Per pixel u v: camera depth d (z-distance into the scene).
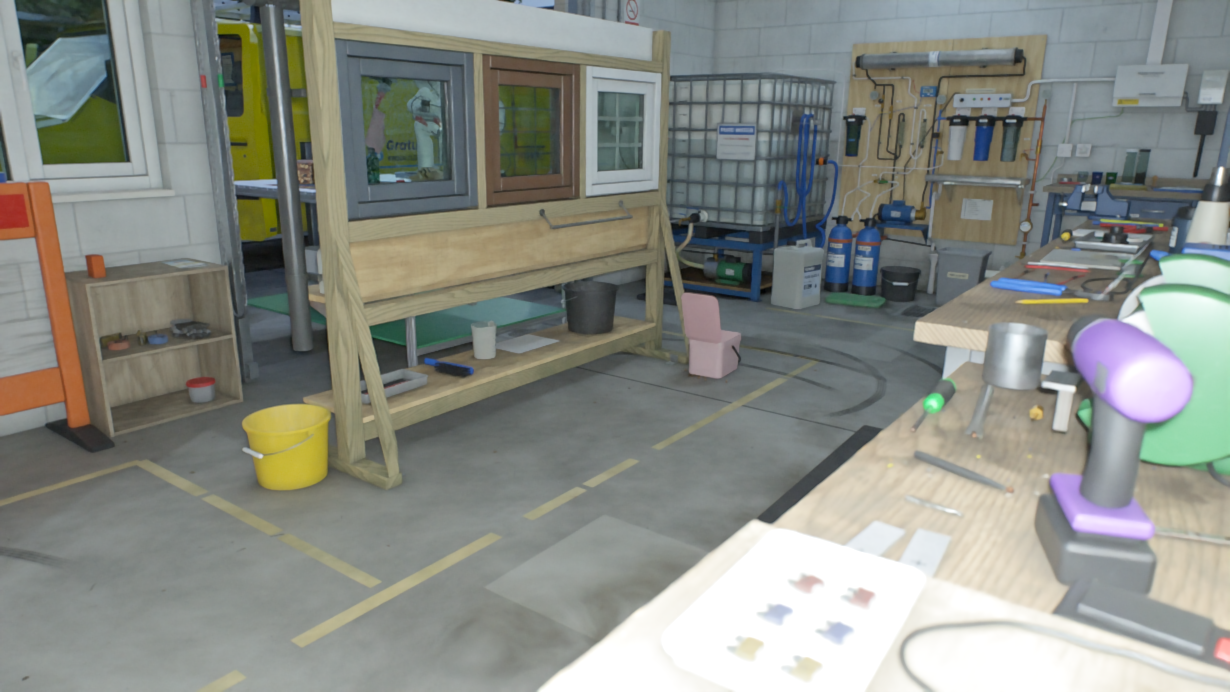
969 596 0.546
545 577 2.274
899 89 6.169
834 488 0.871
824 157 6.489
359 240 2.772
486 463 3.035
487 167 3.199
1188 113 5.175
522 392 3.846
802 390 3.928
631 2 5.980
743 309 5.662
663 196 4.237
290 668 1.882
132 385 3.591
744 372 4.205
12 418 3.251
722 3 6.888
